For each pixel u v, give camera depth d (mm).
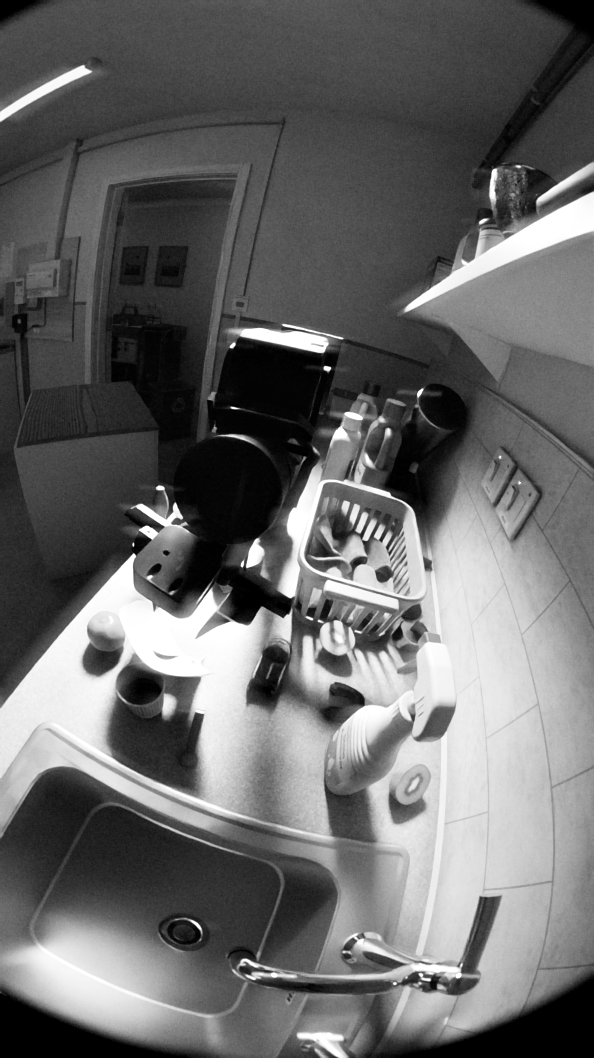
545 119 274
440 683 219
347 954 126
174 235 2967
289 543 723
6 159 937
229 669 453
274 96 783
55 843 252
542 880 101
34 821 221
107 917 195
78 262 1554
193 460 175
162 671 327
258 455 171
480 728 333
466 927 114
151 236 3008
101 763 290
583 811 122
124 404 1517
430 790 329
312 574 462
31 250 1520
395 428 844
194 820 265
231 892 298
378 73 501
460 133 754
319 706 429
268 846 253
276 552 691
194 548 210
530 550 384
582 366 335
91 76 424
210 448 172
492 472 541
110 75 460
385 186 1062
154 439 1398
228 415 199
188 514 185
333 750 339
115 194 1319
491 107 479
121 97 670
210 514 184
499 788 238
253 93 762
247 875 331
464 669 442
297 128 960
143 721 356
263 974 65
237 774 327
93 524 1448
